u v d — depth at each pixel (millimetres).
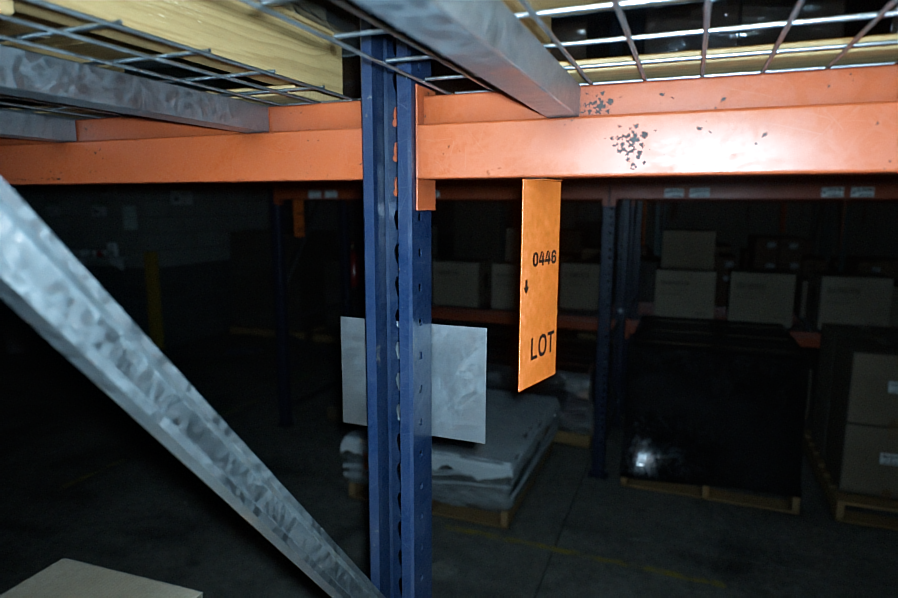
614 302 5967
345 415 1018
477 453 3447
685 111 710
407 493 905
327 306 5463
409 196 837
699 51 692
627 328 5187
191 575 2974
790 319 4825
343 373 1008
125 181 1043
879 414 3461
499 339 5607
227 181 967
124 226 7372
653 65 712
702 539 3304
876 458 3498
